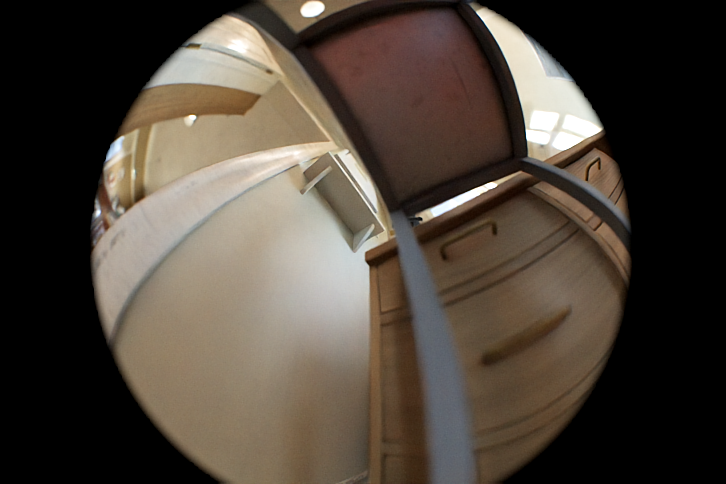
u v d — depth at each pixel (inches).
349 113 6.32
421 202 9.52
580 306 2.21
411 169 9.01
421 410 4.21
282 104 37.49
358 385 12.48
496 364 3.81
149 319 2.63
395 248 11.73
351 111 6.87
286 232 14.20
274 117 69.69
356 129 6.88
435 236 10.87
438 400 2.47
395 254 12.12
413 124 7.17
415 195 10.16
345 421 8.75
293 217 16.02
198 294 5.63
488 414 2.64
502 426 1.98
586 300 2.03
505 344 3.39
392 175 9.36
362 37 3.74
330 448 6.06
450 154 8.08
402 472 2.20
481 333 5.05
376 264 12.89
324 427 7.15
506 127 6.02
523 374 2.80
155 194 3.85
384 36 3.63
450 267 8.34
